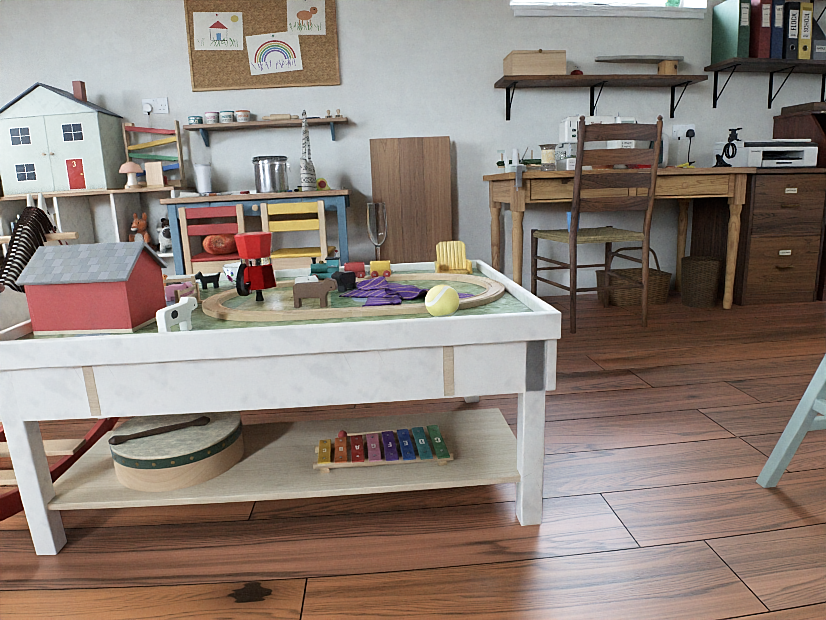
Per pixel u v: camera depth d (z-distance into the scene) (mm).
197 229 2439
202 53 2835
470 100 3001
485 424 1299
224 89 2881
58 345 908
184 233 2431
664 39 2995
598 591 889
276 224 2438
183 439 1100
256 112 2936
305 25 2841
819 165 2801
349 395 988
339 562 994
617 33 2971
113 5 2756
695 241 3204
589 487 1206
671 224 3244
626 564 950
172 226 2511
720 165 2631
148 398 963
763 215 2711
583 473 1266
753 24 2808
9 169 2614
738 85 3081
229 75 2871
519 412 1048
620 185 2302
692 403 1625
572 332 2446
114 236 3000
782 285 2806
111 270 1007
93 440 1452
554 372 1005
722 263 2955
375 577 951
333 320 1060
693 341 2245
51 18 2745
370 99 2963
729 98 3095
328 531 1089
